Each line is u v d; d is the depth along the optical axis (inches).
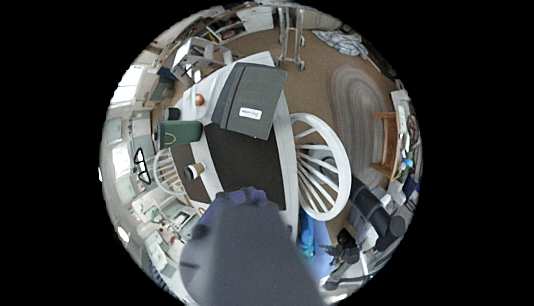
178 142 9.76
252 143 12.60
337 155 6.52
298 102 33.12
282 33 7.62
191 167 12.54
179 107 13.47
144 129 50.65
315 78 26.93
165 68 20.89
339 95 26.22
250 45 24.88
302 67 24.32
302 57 23.66
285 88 32.18
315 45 17.26
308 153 32.31
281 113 10.68
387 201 15.68
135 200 29.94
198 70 24.90
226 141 13.35
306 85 29.45
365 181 33.58
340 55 14.88
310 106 32.41
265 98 8.18
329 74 23.56
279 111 10.65
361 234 21.74
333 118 31.03
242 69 7.39
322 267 14.88
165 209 69.38
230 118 9.55
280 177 13.24
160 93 36.59
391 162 13.23
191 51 21.90
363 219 25.13
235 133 12.66
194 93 11.51
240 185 15.22
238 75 7.74
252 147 12.78
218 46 15.36
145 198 44.48
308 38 15.55
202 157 15.49
